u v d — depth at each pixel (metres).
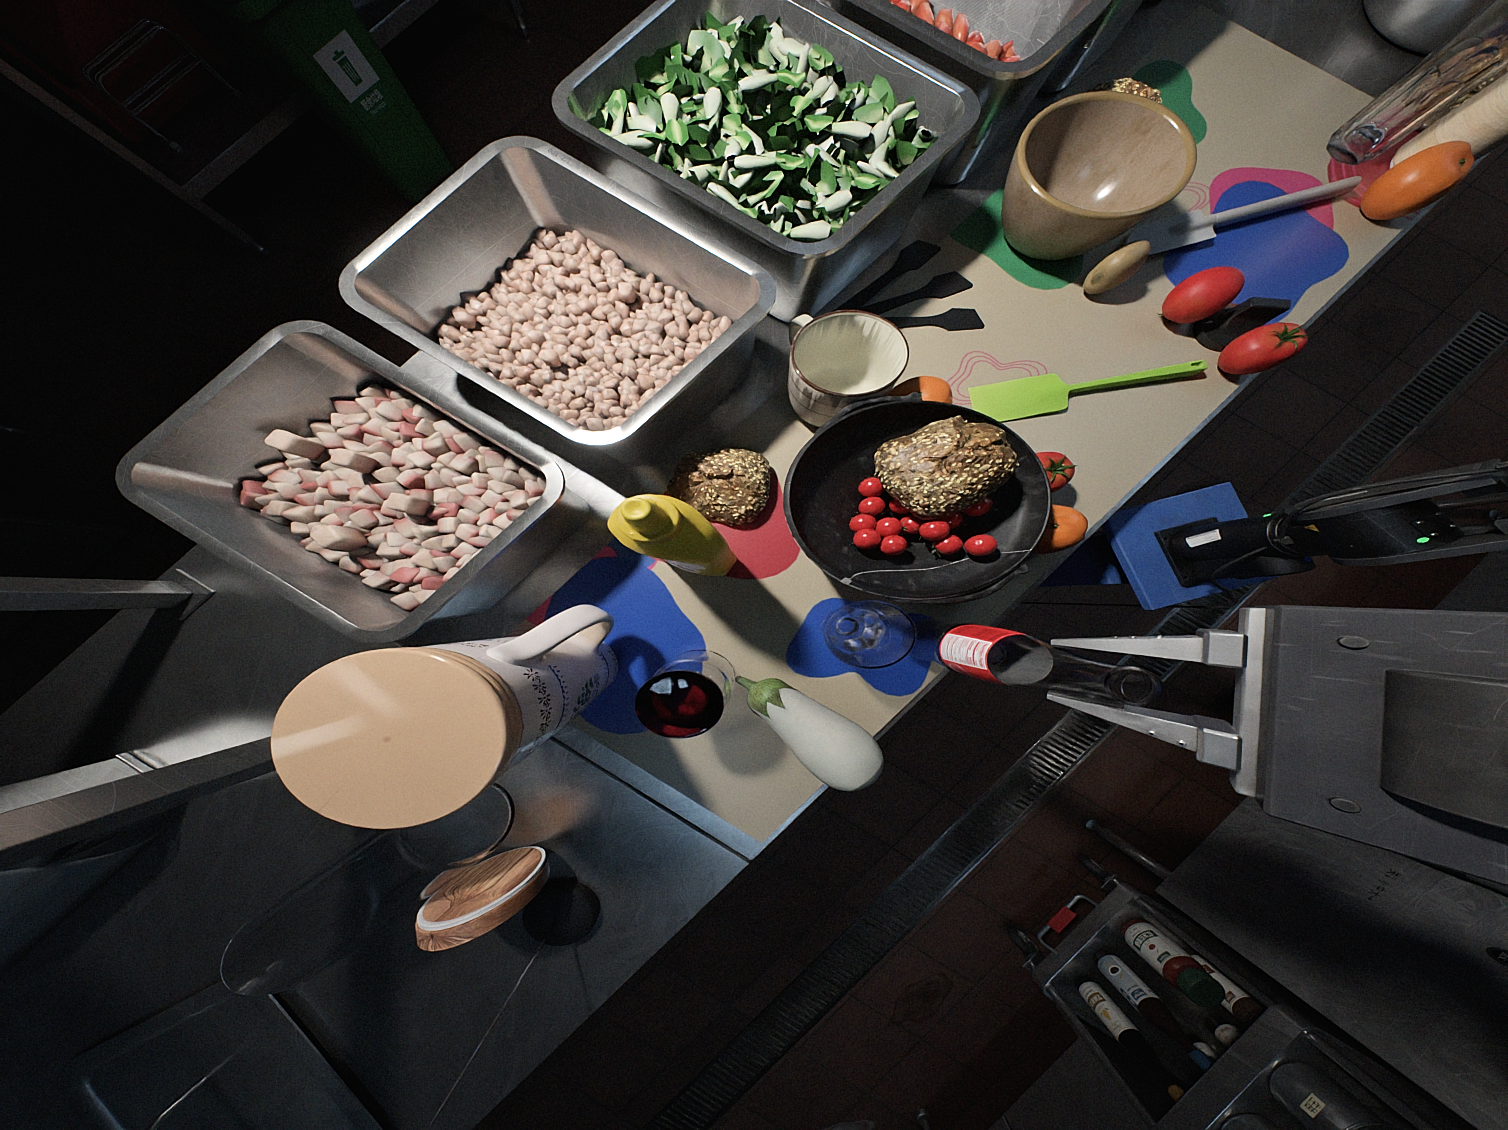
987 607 0.374
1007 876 1.138
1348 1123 0.596
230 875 0.367
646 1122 1.107
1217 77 0.400
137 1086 0.356
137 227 1.237
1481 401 1.204
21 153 1.249
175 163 1.035
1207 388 0.384
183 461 0.301
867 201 0.311
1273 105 0.398
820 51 0.313
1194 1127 0.661
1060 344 0.387
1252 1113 0.668
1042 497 0.309
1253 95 0.399
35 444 1.204
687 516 0.223
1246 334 0.355
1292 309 0.388
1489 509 1.188
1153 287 0.389
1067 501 0.379
